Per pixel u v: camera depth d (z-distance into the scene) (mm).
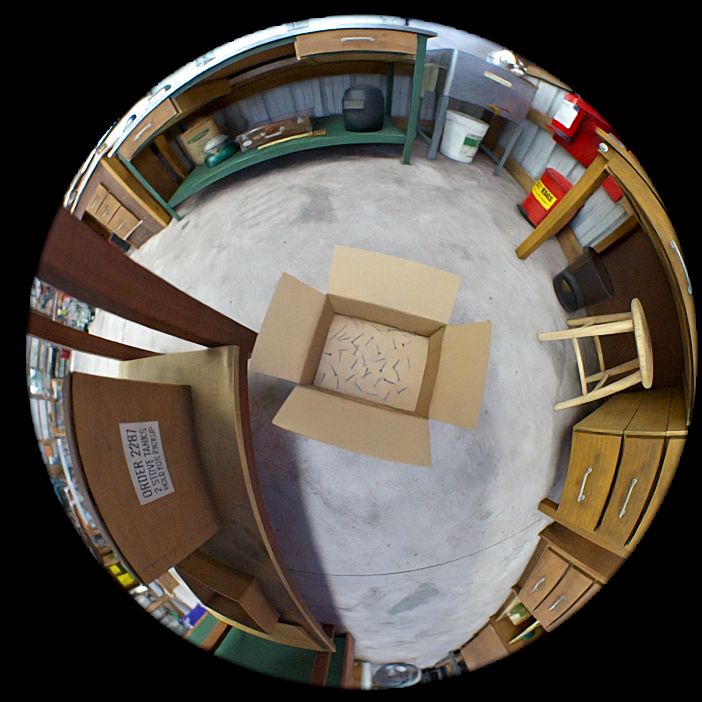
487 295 600
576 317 583
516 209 705
